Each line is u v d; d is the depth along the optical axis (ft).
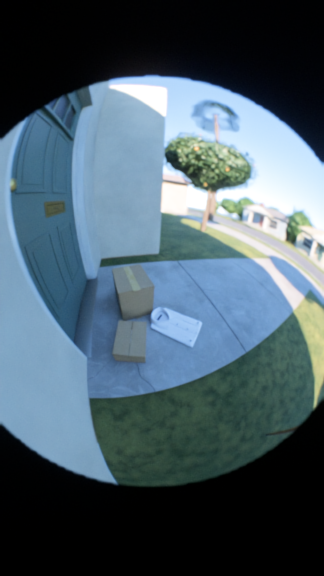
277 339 2.302
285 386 1.046
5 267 0.558
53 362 1.008
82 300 3.480
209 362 2.139
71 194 2.530
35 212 1.204
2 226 0.450
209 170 7.536
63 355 1.298
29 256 1.196
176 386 1.820
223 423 0.985
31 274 1.266
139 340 2.216
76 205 2.814
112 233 5.352
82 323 2.816
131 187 4.326
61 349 1.302
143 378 1.911
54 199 1.710
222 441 0.607
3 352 0.359
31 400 0.364
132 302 2.763
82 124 1.115
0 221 0.408
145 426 1.138
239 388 1.550
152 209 5.122
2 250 0.504
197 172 8.631
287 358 1.677
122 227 5.308
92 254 4.135
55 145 0.887
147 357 2.286
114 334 2.691
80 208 2.935
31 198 1.001
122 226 5.281
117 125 2.199
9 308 0.573
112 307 3.377
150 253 6.425
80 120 0.940
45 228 1.590
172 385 1.796
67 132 0.893
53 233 1.907
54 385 0.814
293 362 1.471
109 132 2.391
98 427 0.988
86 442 0.500
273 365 1.709
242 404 1.215
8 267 0.597
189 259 6.247
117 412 1.332
